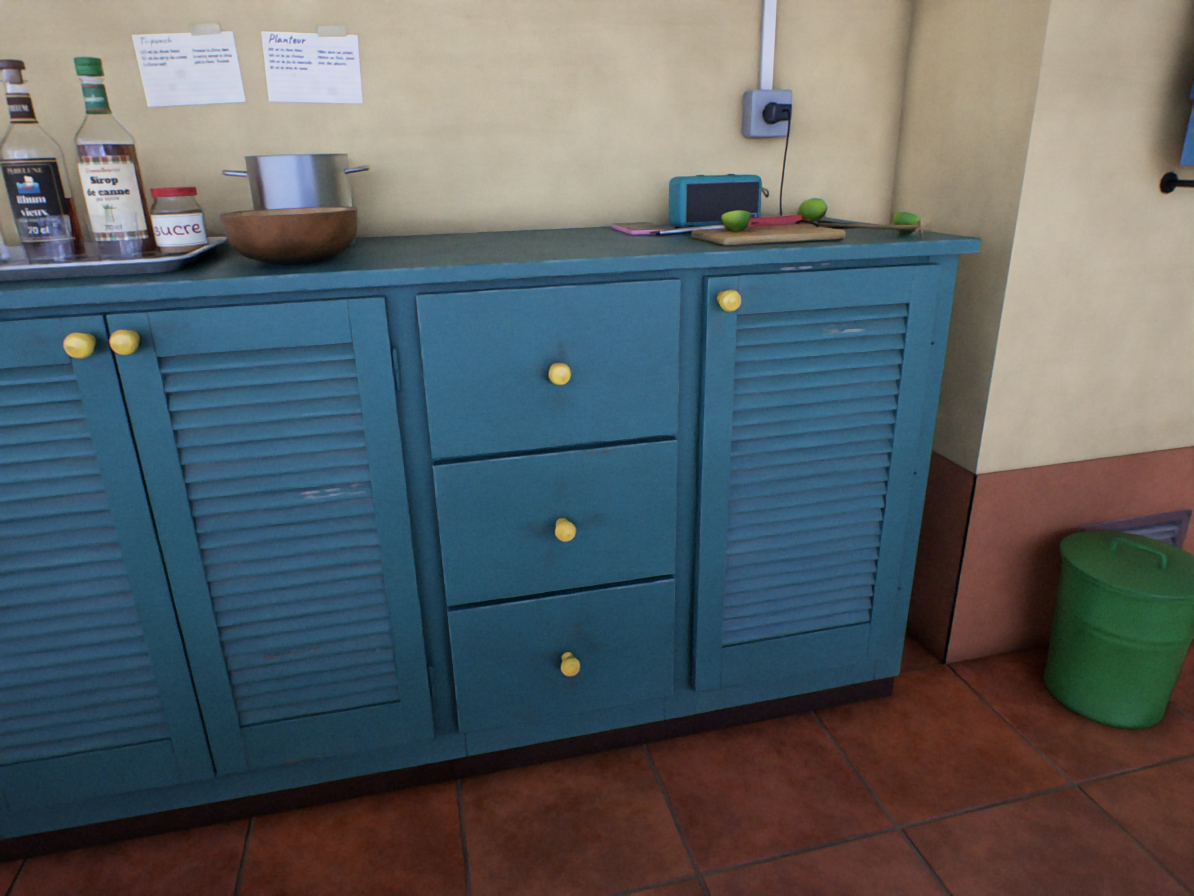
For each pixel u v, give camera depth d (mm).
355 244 1231
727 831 1163
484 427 1047
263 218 926
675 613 1250
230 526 1011
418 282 953
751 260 1045
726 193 1313
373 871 1110
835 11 1402
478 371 1019
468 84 1302
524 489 1091
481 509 1086
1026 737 1333
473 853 1137
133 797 1133
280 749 1138
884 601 1317
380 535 1062
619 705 1287
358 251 1133
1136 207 1282
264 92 1235
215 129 1237
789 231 1139
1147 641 1271
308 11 1212
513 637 1169
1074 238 1274
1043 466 1419
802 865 1104
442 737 1225
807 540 1240
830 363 1143
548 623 1175
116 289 877
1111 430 1434
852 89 1458
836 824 1170
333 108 1266
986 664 1525
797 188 1498
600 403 1074
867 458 1220
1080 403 1394
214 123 1234
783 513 1215
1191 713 1375
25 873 1114
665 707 1311
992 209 1287
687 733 1358
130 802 1134
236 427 978
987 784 1236
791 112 1363
